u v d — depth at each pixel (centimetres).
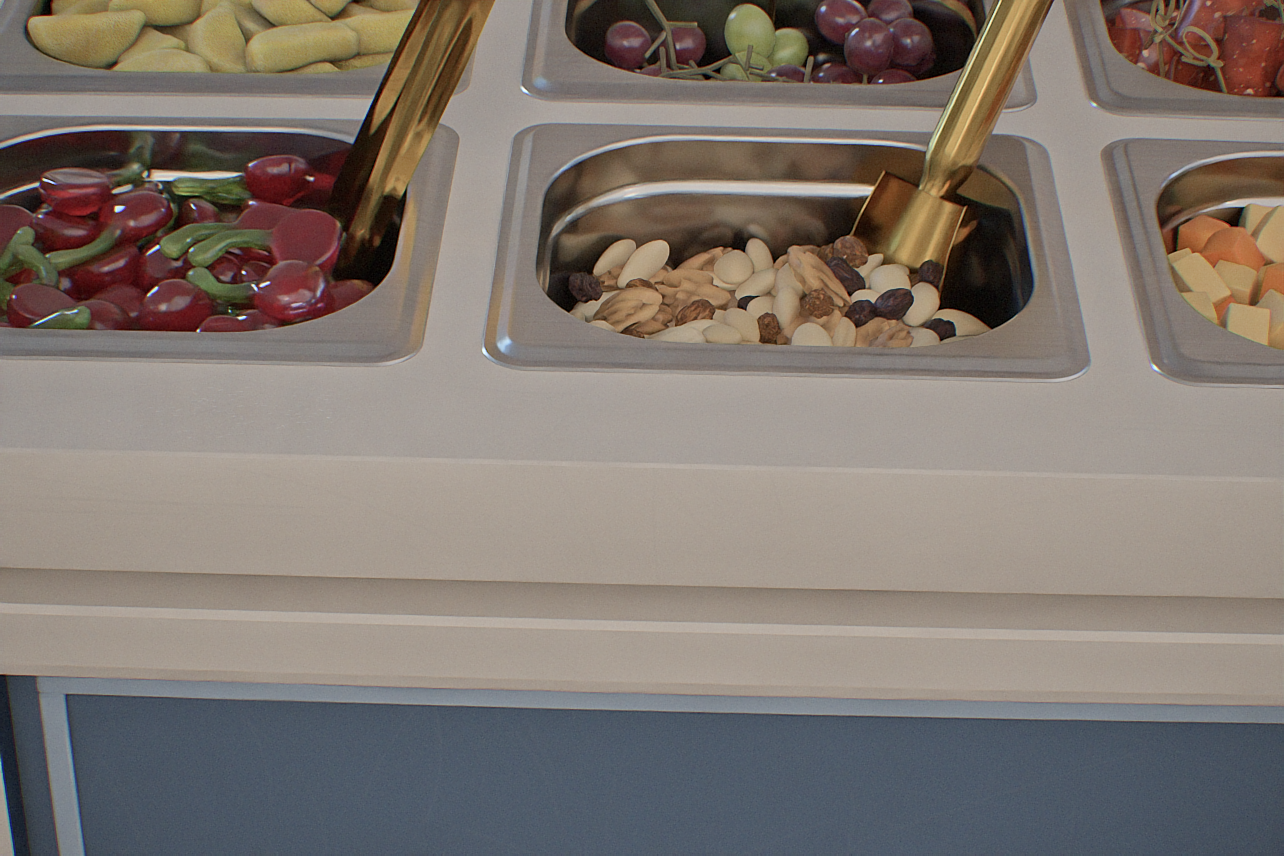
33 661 86.6
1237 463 82.6
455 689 88.9
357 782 91.4
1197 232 97.0
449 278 91.0
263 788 91.6
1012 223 96.0
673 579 84.0
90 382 85.6
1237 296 95.2
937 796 91.0
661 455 82.6
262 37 104.0
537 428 83.7
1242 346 87.3
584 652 85.8
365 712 89.9
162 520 83.4
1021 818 91.4
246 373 86.1
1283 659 85.3
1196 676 85.7
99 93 101.8
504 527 83.3
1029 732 89.7
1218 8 107.3
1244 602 86.5
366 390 85.4
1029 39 95.7
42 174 99.4
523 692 88.9
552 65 103.2
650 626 85.4
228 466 82.4
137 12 106.0
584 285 97.1
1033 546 83.1
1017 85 102.4
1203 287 93.9
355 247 95.0
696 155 99.1
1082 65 104.5
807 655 85.7
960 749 90.1
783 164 99.2
